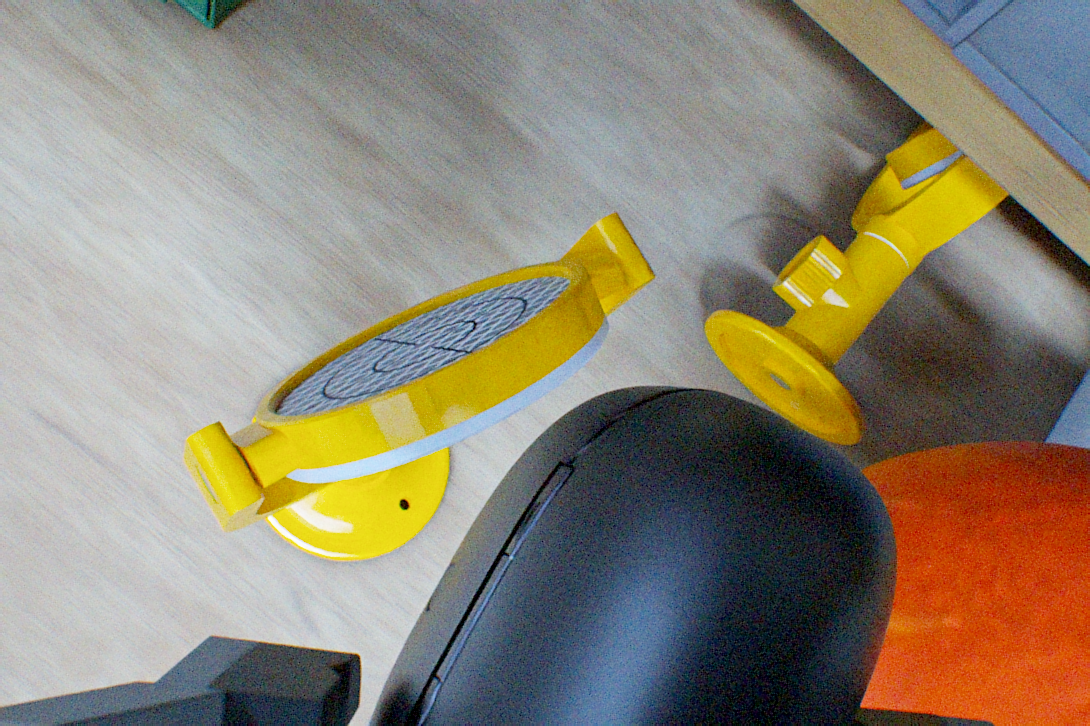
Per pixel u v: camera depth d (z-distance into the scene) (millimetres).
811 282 340
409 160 357
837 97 411
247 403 325
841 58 415
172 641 305
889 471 258
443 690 103
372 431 200
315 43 356
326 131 351
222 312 329
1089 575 218
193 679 104
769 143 398
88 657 298
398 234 350
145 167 332
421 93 363
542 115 374
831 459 102
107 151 330
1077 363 415
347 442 202
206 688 102
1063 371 412
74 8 337
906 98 216
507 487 117
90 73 334
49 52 331
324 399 222
